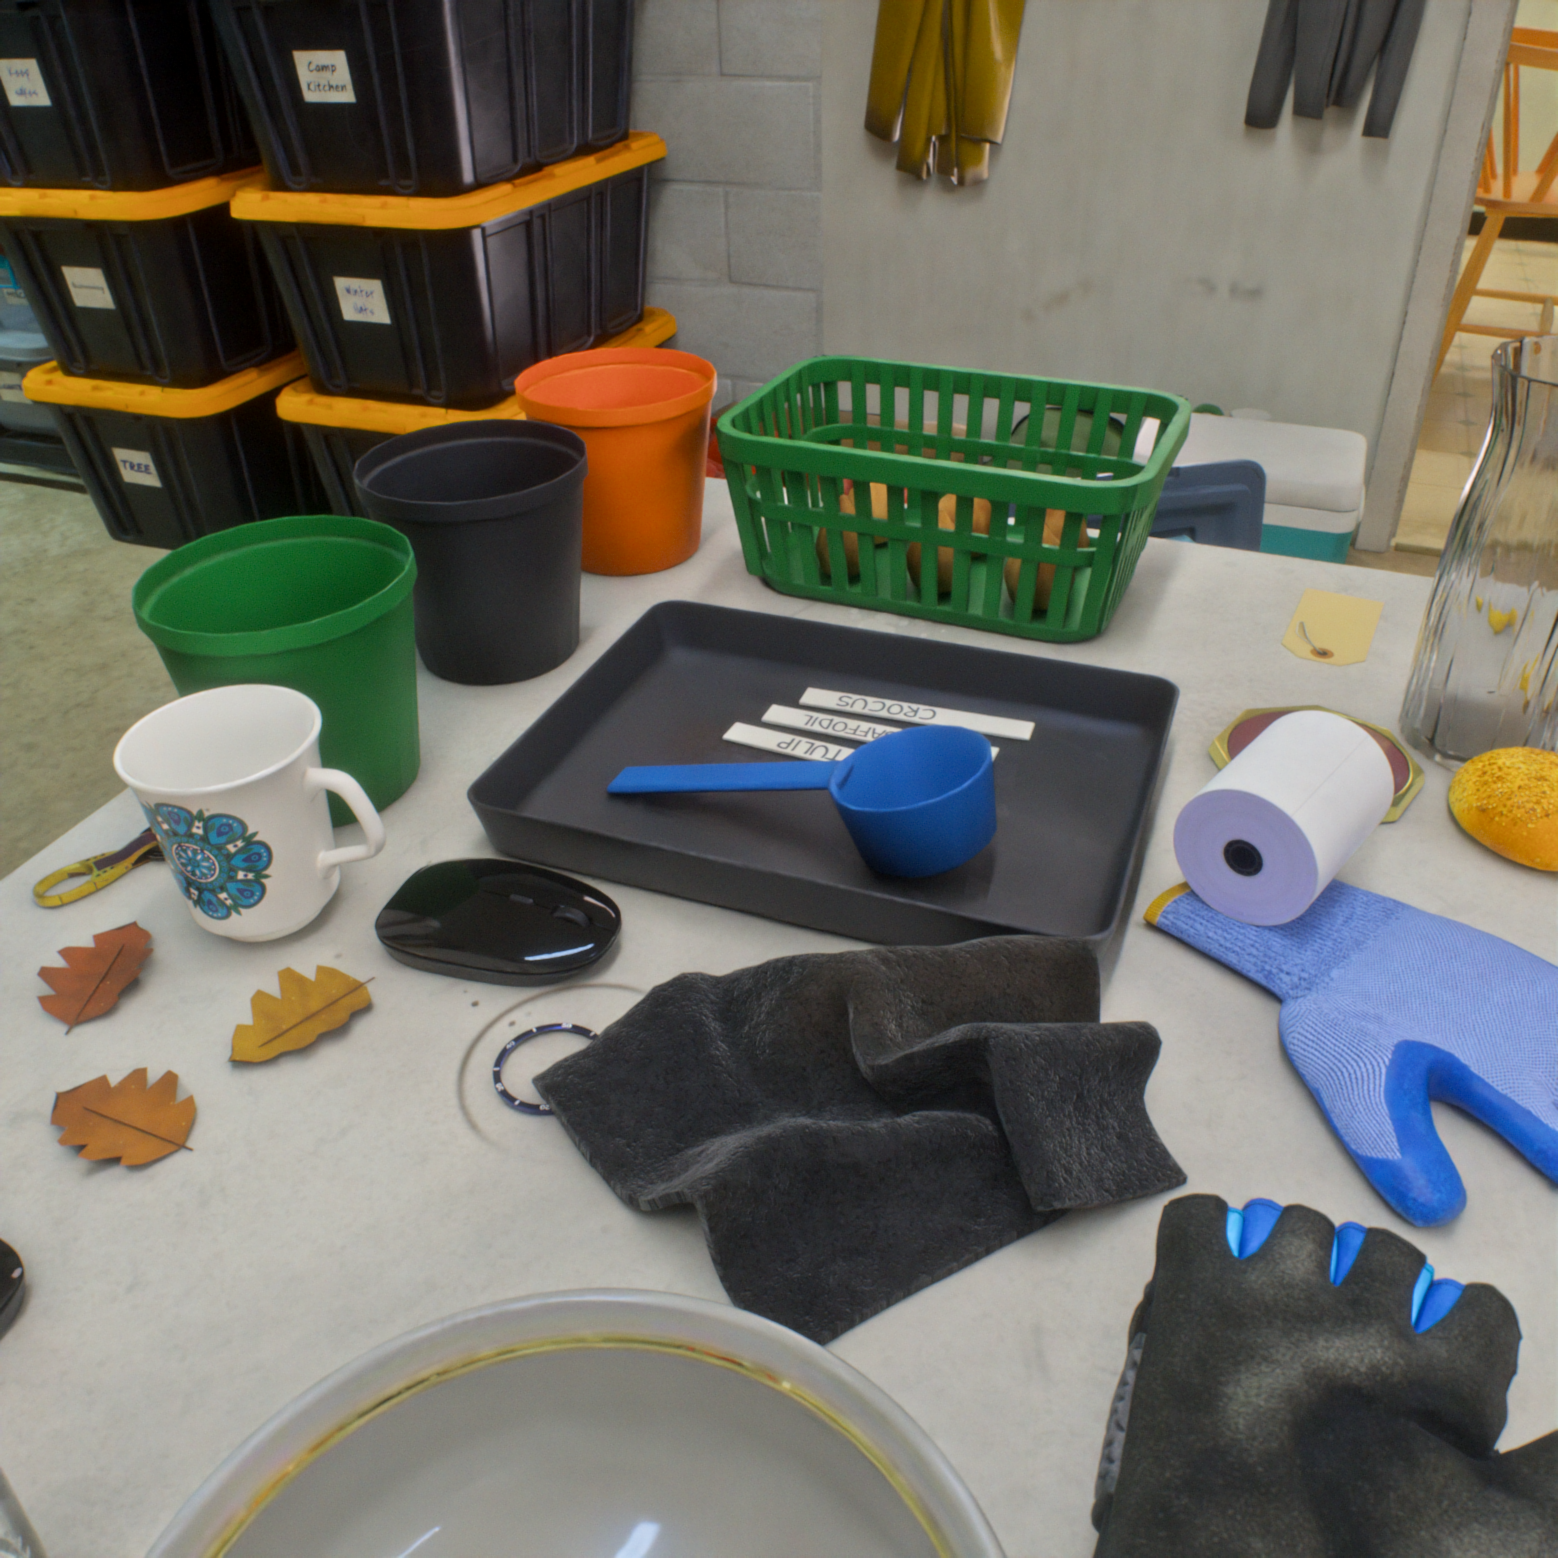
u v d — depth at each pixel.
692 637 0.777
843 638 0.742
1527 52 2.831
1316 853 0.516
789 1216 0.442
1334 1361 0.359
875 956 0.500
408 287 2.216
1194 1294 0.384
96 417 2.582
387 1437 0.320
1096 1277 0.432
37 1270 0.442
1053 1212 0.448
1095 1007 0.512
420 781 0.684
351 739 0.624
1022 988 0.510
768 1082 0.494
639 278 2.716
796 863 0.615
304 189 2.204
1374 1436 0.345
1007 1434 0.388
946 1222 0.446
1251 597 0.834
